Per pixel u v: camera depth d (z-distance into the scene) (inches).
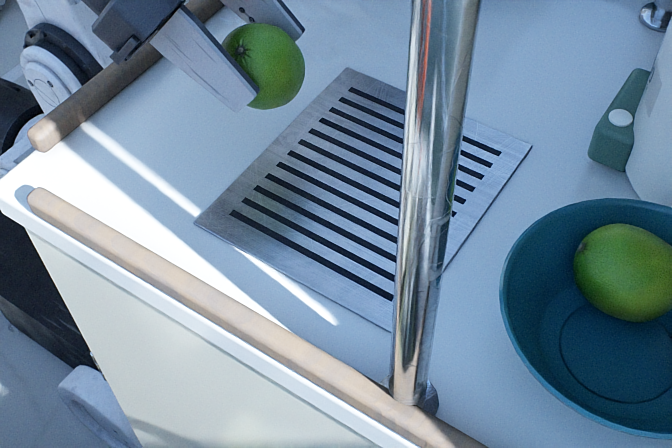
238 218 19.03
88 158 20.48
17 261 54.30
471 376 16.42
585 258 15.84
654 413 15.38
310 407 17.79
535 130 20.76
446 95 9.06
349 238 18.59
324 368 15.83
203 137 20.86
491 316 17.30
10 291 52.78
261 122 21.16
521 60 22.47
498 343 16.89
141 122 21.26
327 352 16.84
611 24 23.37
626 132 18.67
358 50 22.89
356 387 15.56
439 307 17.47
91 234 18.08
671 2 22.59
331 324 17.27
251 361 17.48
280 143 20.56
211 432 24.30
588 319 16.88
